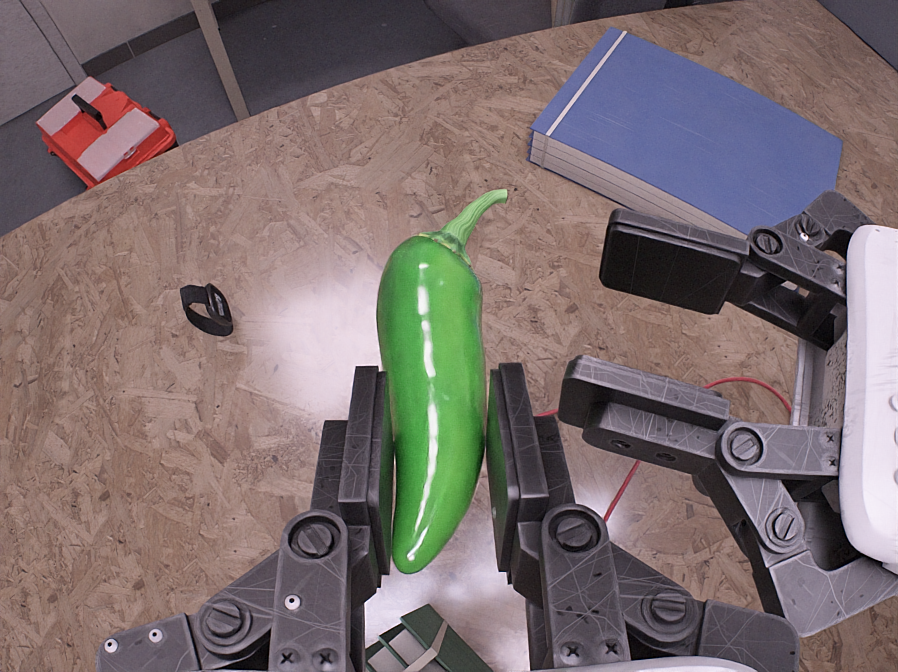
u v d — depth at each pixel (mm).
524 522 106
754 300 163
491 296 541
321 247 568
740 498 122
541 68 672
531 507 103
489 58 680
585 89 586
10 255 583
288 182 603
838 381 138
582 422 156
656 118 568
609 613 85
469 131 627
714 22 728
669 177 535
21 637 411
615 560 98
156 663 82
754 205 522
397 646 225
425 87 659
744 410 491
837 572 112
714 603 92
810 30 736
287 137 631
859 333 126
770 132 565
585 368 134
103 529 455
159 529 457
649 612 89
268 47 1773
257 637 86
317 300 543
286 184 602
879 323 123
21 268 574
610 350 517
